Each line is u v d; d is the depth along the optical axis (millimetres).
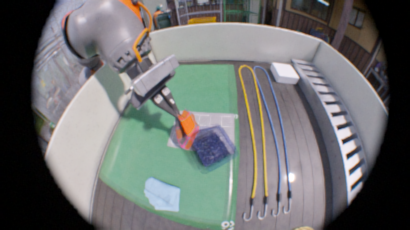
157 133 414
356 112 213
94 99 311
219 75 661
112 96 427
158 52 772
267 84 580
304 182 204
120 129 398
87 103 271
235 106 492
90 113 283
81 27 59
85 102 260
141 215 159
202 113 475
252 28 570
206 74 678
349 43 1016
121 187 222
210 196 240
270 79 609
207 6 2080
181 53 771
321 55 509
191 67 751
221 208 206
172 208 199
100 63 421
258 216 163
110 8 84
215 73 678
